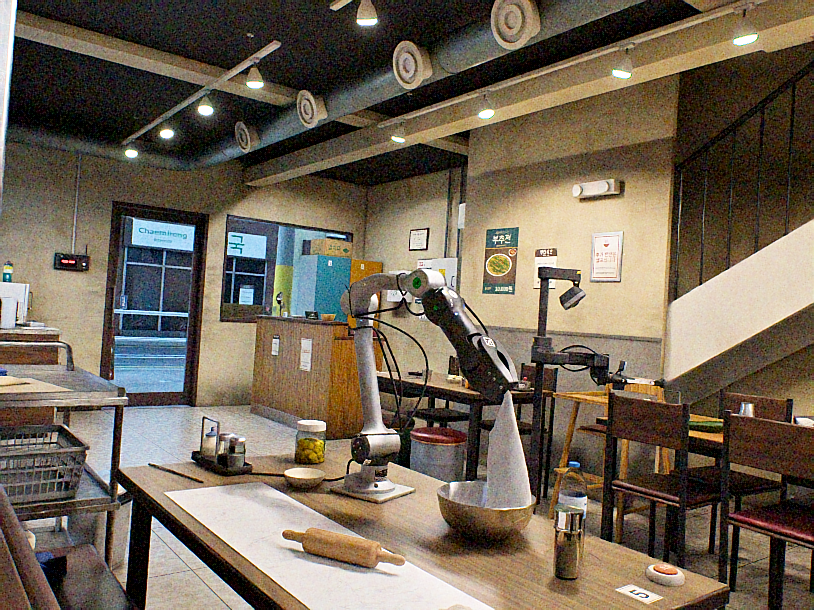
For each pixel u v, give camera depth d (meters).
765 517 2.534
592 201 4.568
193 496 1.449
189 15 3.795
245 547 1.164
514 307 5.087
